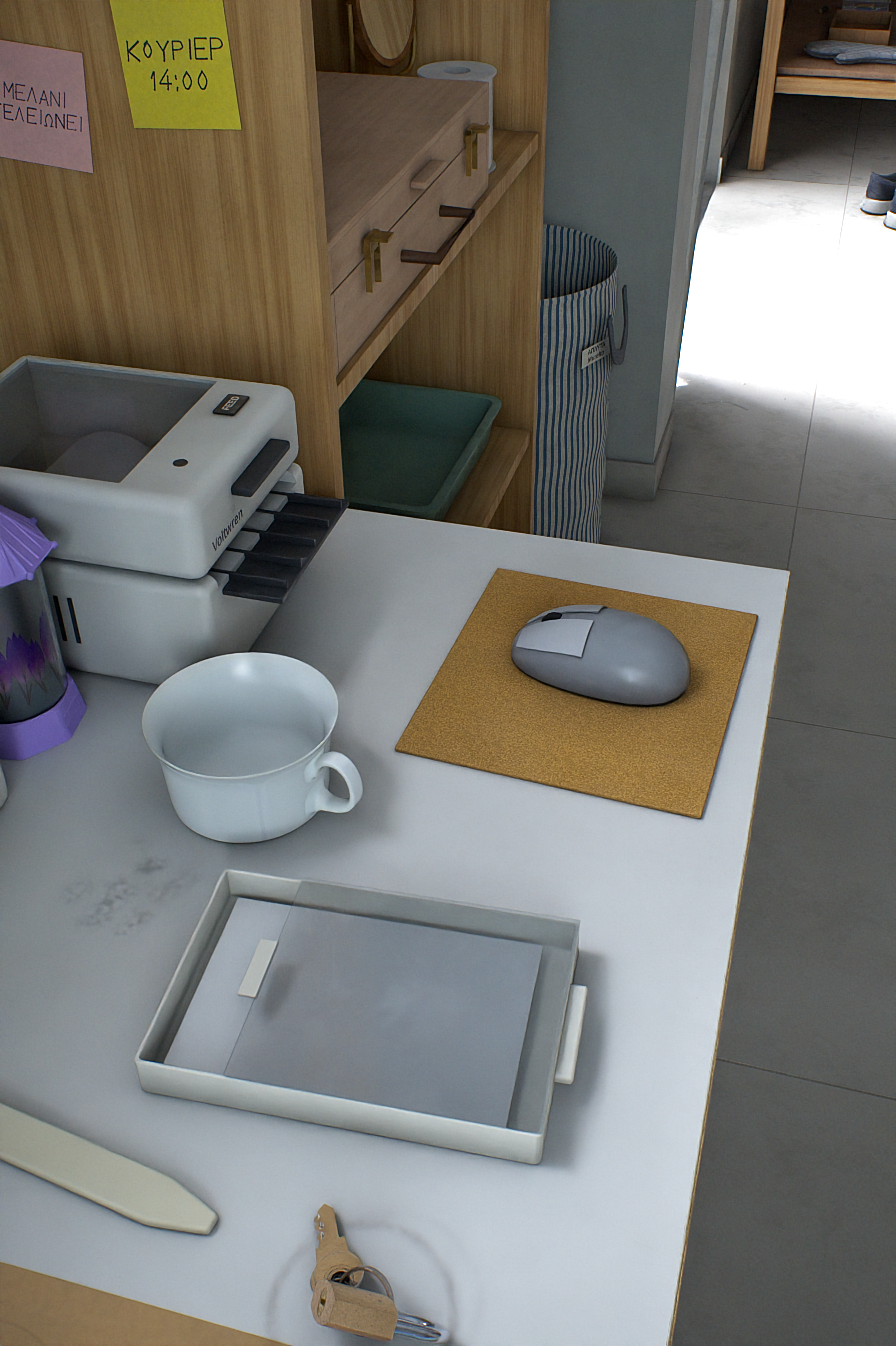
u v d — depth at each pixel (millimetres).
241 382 812
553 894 654
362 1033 581
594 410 2019
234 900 650
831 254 3319
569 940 619
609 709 762
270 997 597
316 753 669
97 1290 500
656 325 2200
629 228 2118
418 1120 537
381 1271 505
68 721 751
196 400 827
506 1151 536
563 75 2010
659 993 606
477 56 1426
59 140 882
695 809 696
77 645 782
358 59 1464
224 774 718
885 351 2869
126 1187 528
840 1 4349
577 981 612
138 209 896
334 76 1273
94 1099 566
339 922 631
